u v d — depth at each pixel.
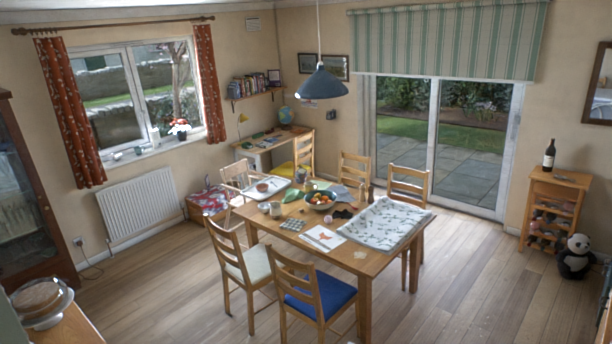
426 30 3.603
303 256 3.652
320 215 2.901
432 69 3.688
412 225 2.627
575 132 3.103
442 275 3.259
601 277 3.107
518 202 3.610
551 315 2.777
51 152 3.318
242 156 4.988
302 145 5.000
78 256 3.679
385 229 2.638
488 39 3.265
